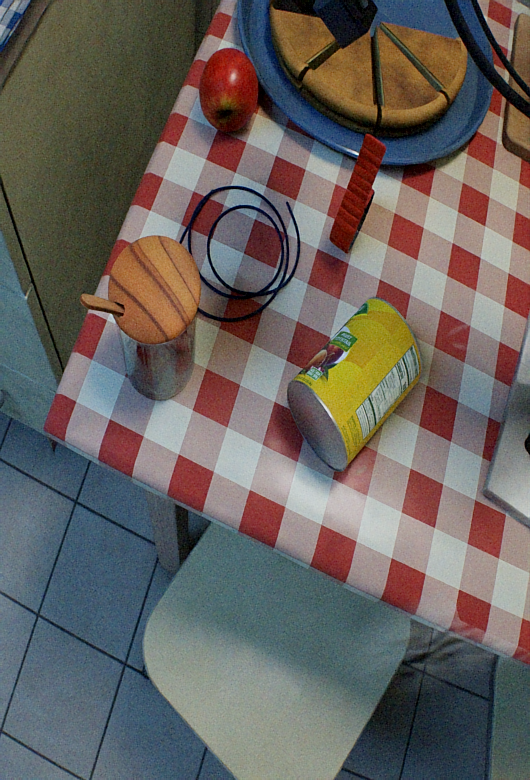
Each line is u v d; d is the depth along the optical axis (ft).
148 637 2.668
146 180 2.156
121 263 1.636
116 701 3.959
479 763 4.030
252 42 2.384
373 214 2.201
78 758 3.825
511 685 2.736
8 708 3.866
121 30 2.636
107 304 1.556
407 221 2.208
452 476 1.945
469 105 2.405
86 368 1.937
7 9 1.739
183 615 2.710
